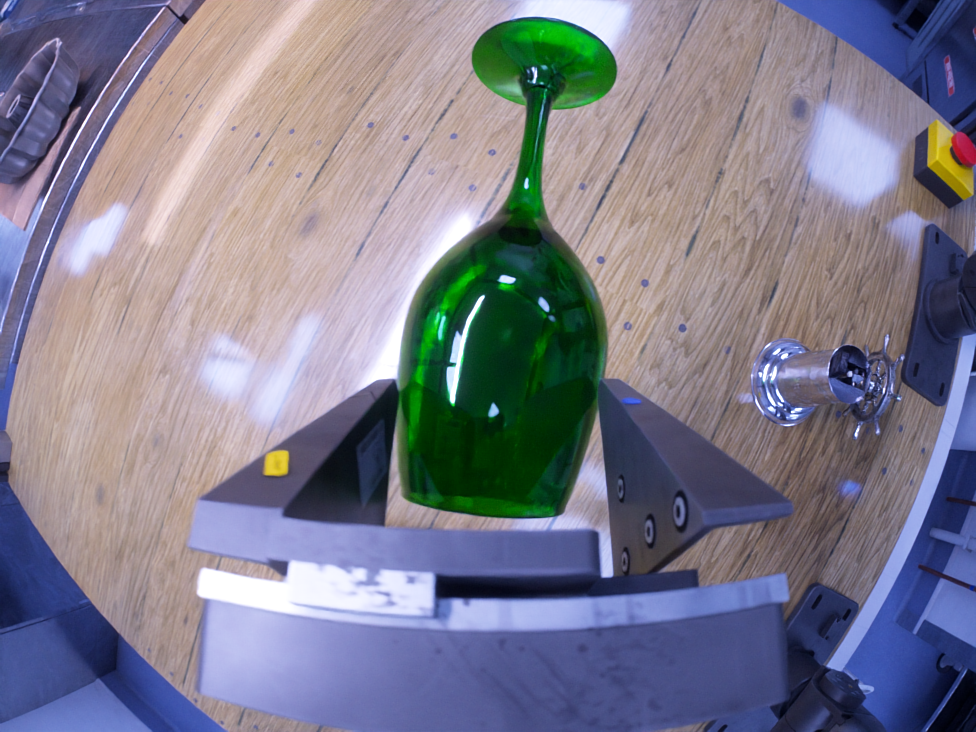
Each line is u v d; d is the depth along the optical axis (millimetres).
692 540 82
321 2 475
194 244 459
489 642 65
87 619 1148
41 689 846
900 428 359
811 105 395
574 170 417
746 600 67
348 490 114
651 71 418
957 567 881
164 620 429
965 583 792
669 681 60
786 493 371
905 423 359
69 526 458
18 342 509
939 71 804
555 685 61
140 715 1224
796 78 399
